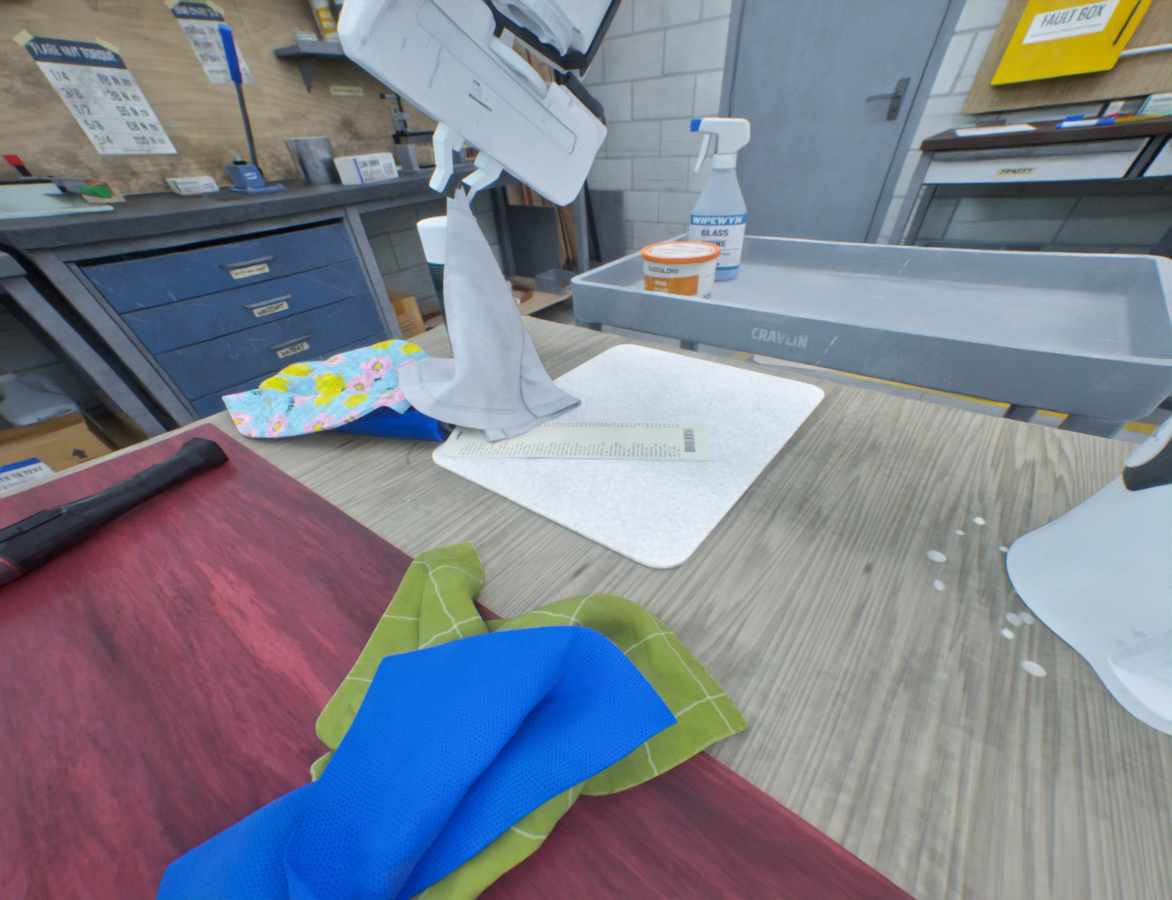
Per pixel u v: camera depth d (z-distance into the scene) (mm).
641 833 211
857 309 743
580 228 2575
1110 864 201
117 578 353
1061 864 201
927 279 823
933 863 202
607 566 337
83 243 1233
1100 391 475
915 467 404
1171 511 233
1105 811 214
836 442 439
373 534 373
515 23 366
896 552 331
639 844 208
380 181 1766
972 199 2256
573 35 351
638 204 3208
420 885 193
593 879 200
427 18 314
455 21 320
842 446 434
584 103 409
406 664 269
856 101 2302
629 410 498
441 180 385
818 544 341
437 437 454
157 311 1378
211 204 1432
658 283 750
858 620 291
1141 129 1592
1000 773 225
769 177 2682
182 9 1655
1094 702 249
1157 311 561
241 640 302
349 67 2043
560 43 352
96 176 1637
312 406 478
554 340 672
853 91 2289
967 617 289
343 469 450
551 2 326
